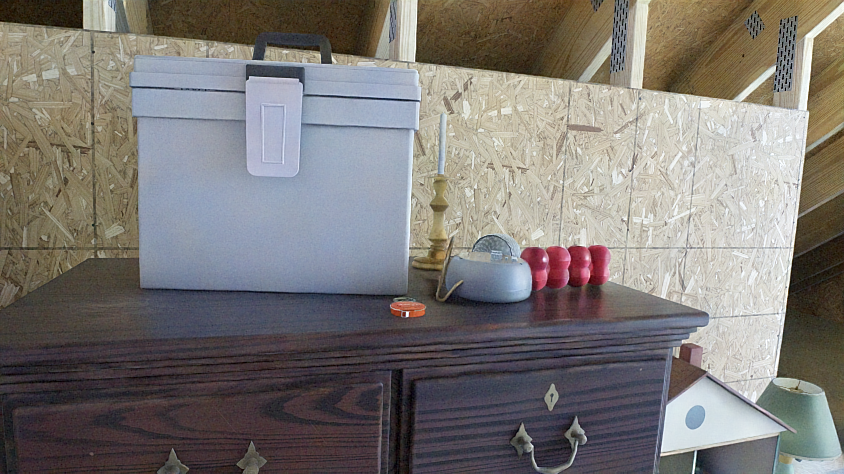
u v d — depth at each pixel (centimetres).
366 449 59.2
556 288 80.9
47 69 95.5
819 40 190.1
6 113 94.4
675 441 114.0
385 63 114.6
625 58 137.3
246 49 105.7
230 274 70.6
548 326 63.1
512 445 65.1
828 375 285.5
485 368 63.7
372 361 58.7
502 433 64.4
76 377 49.7
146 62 66.1
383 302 68.9
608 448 69.8
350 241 71.5
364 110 69.0
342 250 71.6
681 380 113.3
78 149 98.8
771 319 160.6
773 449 125.7
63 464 49.7
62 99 96.9
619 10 139.2
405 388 60.8
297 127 67.0
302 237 70.9
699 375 112.2
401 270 72.6
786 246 158.7
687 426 114.5
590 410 68.1
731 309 154.8
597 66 153.1
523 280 70.9
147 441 51.9
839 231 315.0
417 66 116.8
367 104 68.9
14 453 49.2
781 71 159.5
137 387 52.0
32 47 94.3
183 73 66.7
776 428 123.8
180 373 52.6
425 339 58.4
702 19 173.7
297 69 66.7
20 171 96.3
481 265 70.0
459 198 123.8
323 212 70.7
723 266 151.6
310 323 58.0
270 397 55.1
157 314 58.5
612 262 139.4
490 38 169.7
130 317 56.8
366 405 58.5
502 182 126.7
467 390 62.2
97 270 80.1
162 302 63.6
